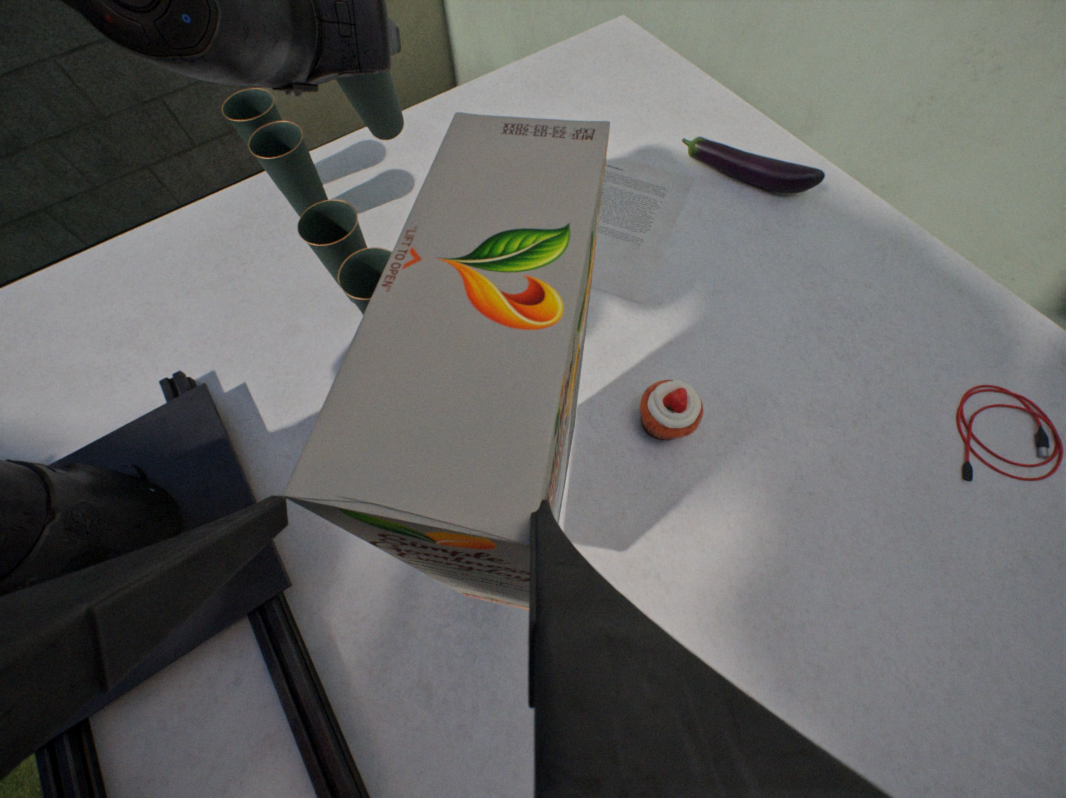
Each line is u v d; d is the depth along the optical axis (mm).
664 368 621
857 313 649
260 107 691
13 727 63
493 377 139
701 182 760
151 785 448
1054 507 533
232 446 556
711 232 716
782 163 713
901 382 603
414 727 462
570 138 193
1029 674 466
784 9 884
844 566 513
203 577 98
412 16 1931
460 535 124
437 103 861
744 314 653
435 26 2012
